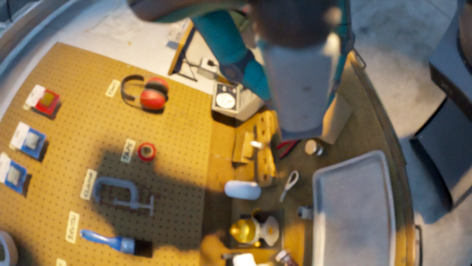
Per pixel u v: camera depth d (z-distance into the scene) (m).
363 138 0.304
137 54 0.792
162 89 0.625
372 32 1.035
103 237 0.350
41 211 0.290
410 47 0.704
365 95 0.319
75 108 0.484
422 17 0.551
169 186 0.567
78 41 0.625
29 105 0.368
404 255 0.136
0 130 0.258
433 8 0.424
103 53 0.686
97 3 0.780
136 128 0.591
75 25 0.640
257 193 0.551
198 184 0.625
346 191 0.301
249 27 1.159
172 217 0.523
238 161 0.678
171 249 0.468
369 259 0.191
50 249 0.254
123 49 0.758
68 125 0.450
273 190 0.508
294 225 0.391
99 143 0.495
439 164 0.367
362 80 0.332
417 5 0.564
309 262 0.304
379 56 0.972
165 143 0.628
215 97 0.744
